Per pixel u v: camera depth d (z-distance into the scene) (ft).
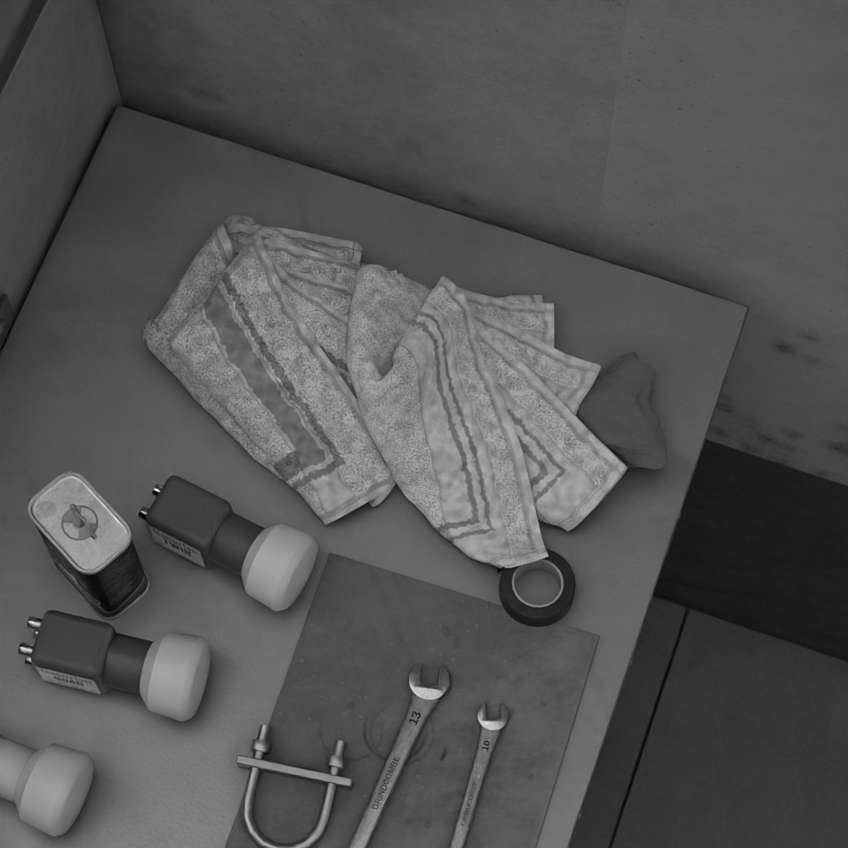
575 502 5.411
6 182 5.388
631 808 7.784
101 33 5.709
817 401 6.197
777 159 5.144
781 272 5.614
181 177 5.867
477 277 5.744
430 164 5.763
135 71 5.884
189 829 5.195
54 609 5.407
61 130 5.649
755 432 6.526
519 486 5.419
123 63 5.867
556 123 5.352
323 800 5.184
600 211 5.665
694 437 5.565
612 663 5.340
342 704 5.301
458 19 5.093
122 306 5.722
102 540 5.112
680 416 5.588
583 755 5.254
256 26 5.447
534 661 5.337
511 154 5.565
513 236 5.789
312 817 5.196
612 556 5.445
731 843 7.733
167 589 5.424
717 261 5.681
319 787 5.224
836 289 5.592
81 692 5.325
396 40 5.273
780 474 6.726
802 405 6.254
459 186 5.815
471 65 5.253
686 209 5.500
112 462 5.555
